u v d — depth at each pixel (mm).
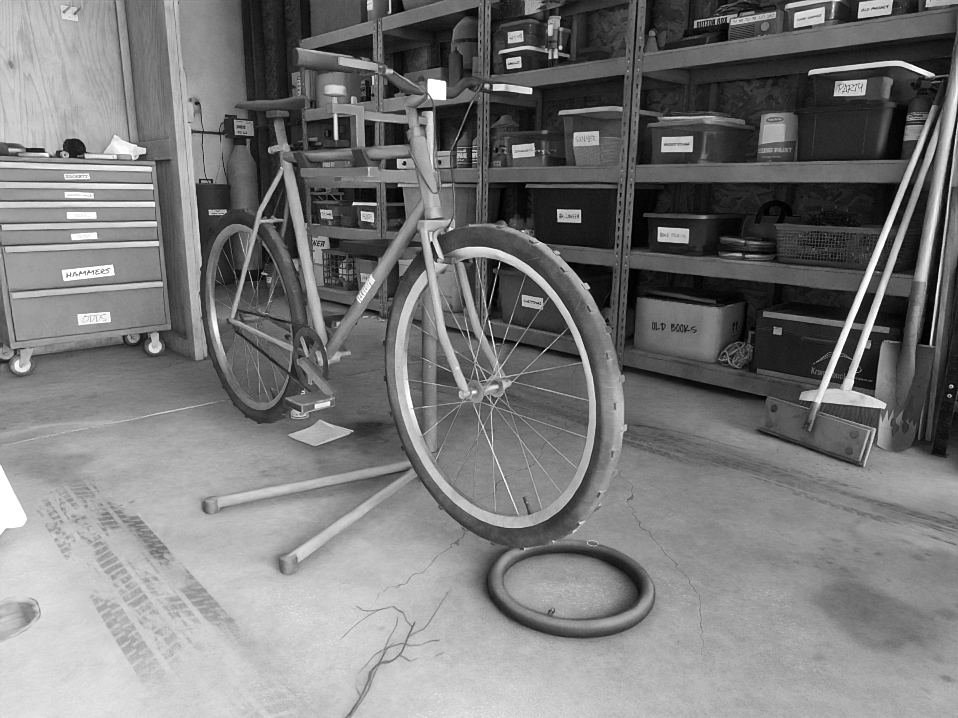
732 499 1931
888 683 1210
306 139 4974
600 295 3644
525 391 2947
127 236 3232
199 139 6189
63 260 3068
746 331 3399
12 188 2890
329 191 5465
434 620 1370
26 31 3192
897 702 1165
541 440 2369
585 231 3361
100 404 2696
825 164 2497
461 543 1671
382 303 4577
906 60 2649
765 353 2811
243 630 1331
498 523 1428
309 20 5641
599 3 3571
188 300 3338
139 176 3220
